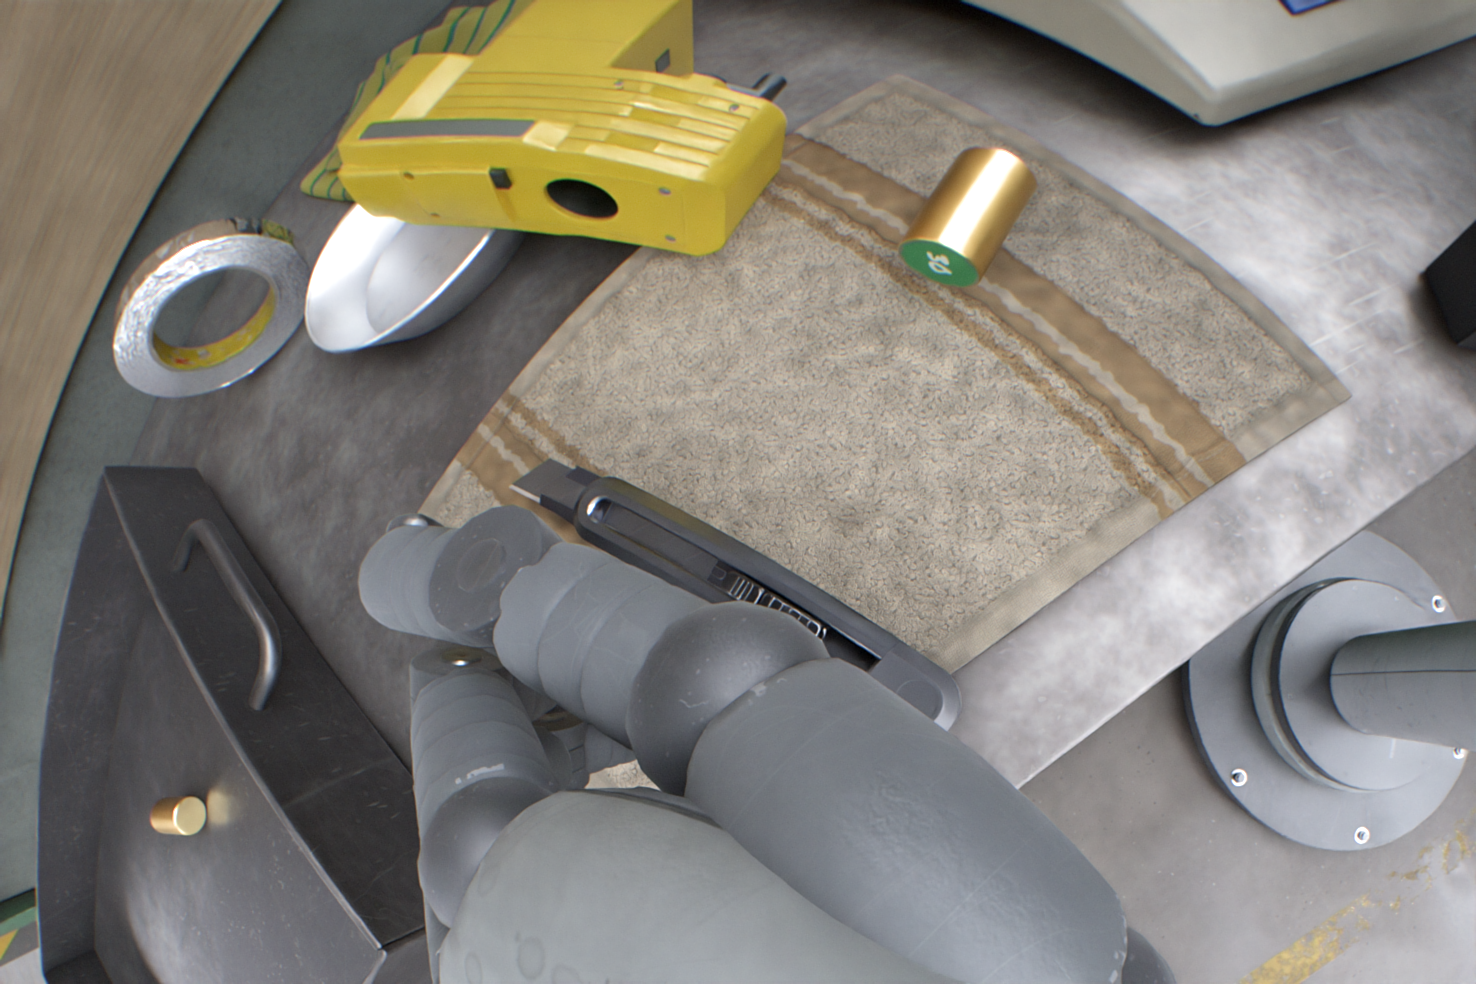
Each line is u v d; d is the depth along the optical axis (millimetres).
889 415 182
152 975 419
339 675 277
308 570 258
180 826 302
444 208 116
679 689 57
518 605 61
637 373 190
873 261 155
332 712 250
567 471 205
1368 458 144
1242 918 1040
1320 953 1020
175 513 206
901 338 168
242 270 172
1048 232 135
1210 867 1024
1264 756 893
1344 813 885
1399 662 563
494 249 156
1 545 178
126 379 132
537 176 106
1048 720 216
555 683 64
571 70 71
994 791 52
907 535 199
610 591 60
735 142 104
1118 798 1025
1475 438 121
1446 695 484
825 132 126
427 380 206
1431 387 119
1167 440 163
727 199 125
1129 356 153
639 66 82
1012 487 184
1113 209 123
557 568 61
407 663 266
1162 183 112
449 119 71
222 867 333
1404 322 109
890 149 127
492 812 56
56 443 169
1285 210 101
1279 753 880
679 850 51
